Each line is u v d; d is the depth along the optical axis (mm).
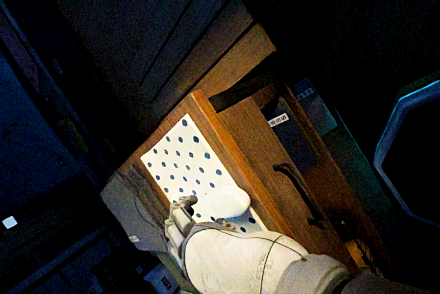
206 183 405
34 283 4231
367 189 885
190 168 416
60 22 2112
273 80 536
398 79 769
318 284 122
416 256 787
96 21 1778
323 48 873
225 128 346
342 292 113
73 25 2042
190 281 192
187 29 704
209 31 657
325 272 127
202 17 651
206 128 341
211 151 357
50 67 1856
